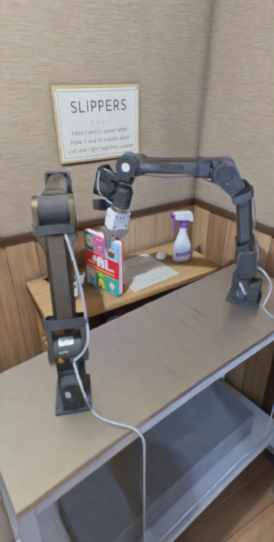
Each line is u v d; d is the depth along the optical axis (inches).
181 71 49.21
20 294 50.31
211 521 51.02
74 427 27.68
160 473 43.70
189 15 46.68
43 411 29.05
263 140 45.41
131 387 31.03
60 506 42.08
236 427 49.17
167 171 36.65
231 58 47.03
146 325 38.75
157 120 50.33
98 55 42.80
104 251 43.85
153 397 30.06
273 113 43.38
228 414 50.96
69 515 39.99
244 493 54.21
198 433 48.31
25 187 44.59
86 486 42.53
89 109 44.37
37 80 40.52
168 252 57.61
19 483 24.20
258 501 53.33
